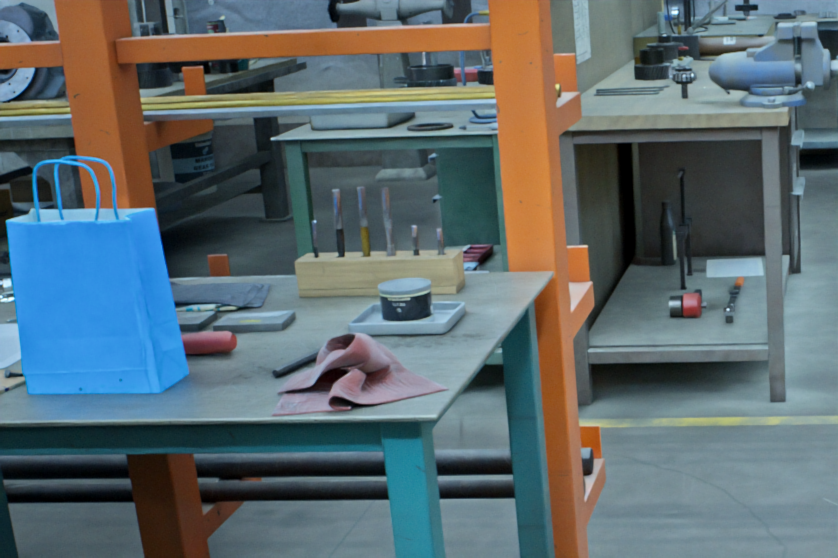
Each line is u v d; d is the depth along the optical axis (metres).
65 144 5.683
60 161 1.767
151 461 2.608
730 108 4.506
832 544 3.651
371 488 2.811
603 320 5.030
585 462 2.911
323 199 8.537
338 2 9.129
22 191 7.393
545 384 2.542
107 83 2.403
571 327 2.604
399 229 7.607
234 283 2.380
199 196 7.560
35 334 1.849
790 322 5.652
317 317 2.207
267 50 2.410
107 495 2.828
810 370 5.050
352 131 4.577
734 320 4.986
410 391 1.836
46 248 1.806
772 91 4.508
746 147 5.802
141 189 2.509
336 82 9.563
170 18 7.702
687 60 5.921
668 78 5.393
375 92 2.712
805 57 4.501
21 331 1.849
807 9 9.342
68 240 1.802
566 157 4.504
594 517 3.853
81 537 3.796
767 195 4.522
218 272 2.923
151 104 2.729
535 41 2.364
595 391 4.885
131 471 2.616
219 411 1.783
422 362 1.962
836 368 5.065
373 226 7.706
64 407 1.815
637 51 6.362
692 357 4.693
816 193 8.265
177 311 2.238
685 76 4.749
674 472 4.152
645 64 5.377
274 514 3.921
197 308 2.238
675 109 4.519
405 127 4.626
